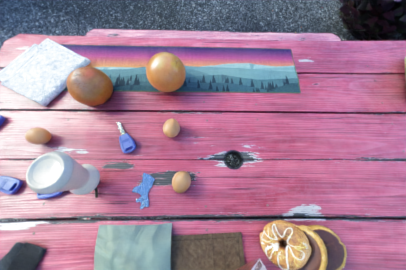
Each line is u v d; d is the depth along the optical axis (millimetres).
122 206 473
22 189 481
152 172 505
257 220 471
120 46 654
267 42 681
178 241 446
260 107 584
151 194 485
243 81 613
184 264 430
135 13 1699
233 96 596
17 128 539
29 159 513
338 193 499
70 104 570
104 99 540
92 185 425
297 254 390
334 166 525
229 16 1718
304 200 490
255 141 545
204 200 484
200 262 432
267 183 503
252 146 539
